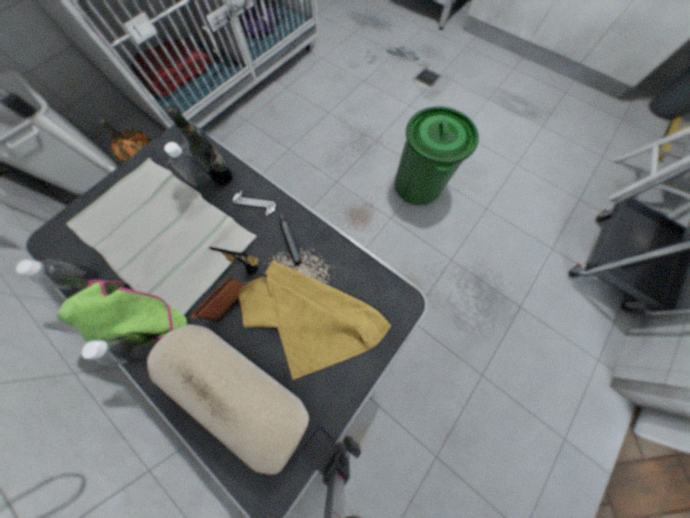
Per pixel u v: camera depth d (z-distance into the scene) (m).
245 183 0.711
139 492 0.455
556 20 1.508
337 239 0.649
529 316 1.174
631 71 1.467
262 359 0.553
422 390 1.074
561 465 0.978
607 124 1.569
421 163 1.066
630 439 1.003
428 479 0.969
